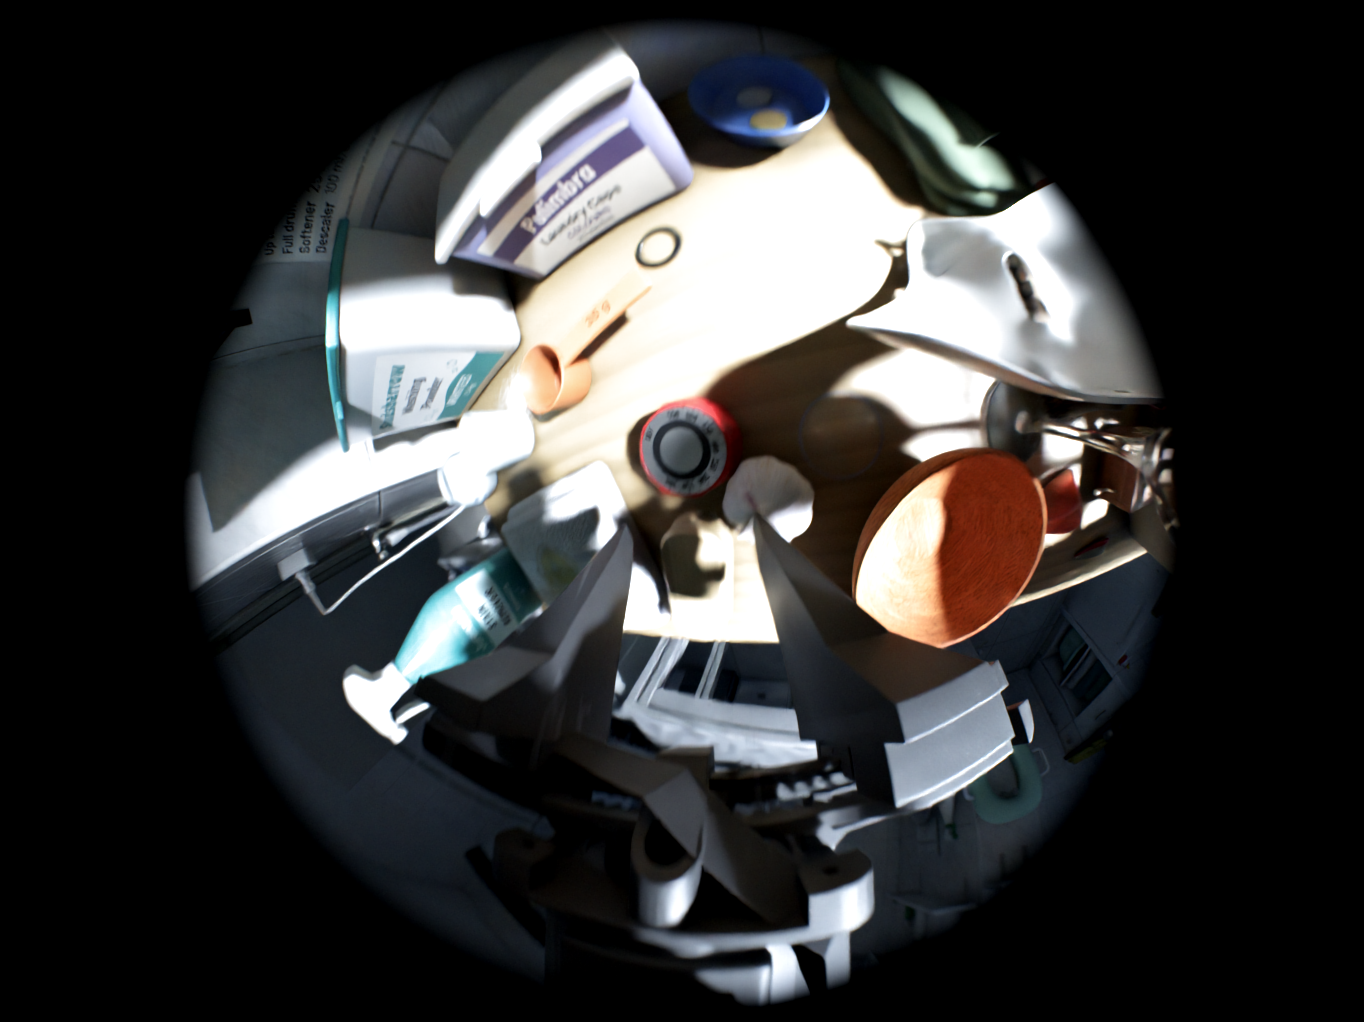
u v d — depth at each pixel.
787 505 0.114
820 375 0.115
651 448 0.143
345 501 0.137
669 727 0.307
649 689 0.356
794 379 0.121
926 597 0.114
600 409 0.173
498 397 0.208
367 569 0.649
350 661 0.441
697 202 0.087
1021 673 0.626
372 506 0.211
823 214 0.069
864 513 0.134
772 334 0.115
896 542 0.125
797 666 0.061
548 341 0.164
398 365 0.094
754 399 0.134
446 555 0.496
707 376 0.138
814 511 0.147
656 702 0.332
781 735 0.238
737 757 0.292
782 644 0.073
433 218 0.069
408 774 0.454
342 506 0.137
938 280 0.052
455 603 0.189
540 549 0.208
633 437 0.173
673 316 0.128
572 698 0.054
